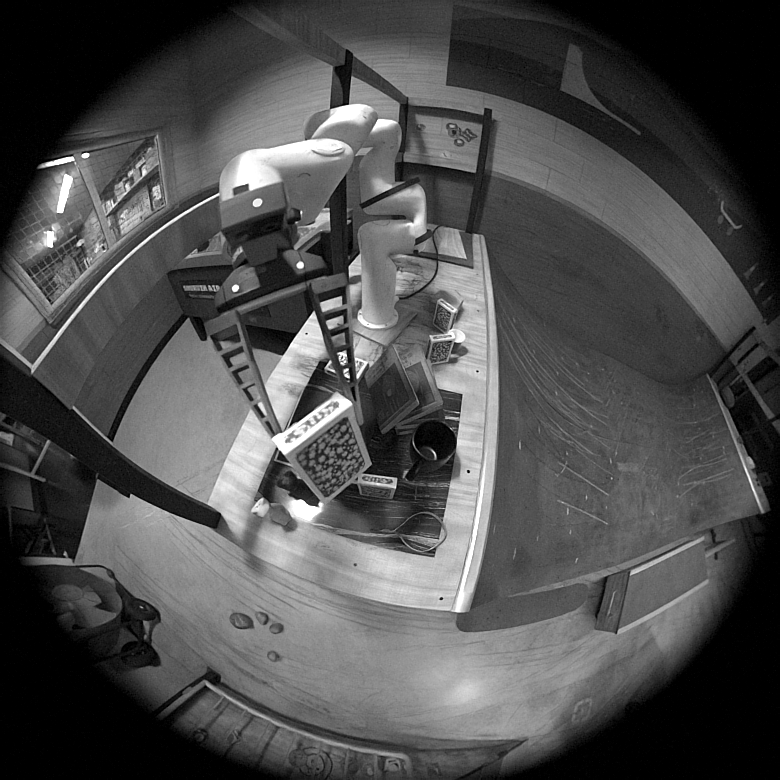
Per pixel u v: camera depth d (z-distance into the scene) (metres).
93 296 0.095
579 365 1.571
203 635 0.439
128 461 0.189
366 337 0.743
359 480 0.414
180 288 1.215
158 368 1.493
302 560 0.392
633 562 0.689
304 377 0.655
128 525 0.695
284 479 0.391
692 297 0.743
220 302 0.165
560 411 1.187
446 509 0.476
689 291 0.739
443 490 0.498
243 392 0.179
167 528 0.821
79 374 0.093
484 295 0.935
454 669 0.521
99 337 0.121
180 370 1.496
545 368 1.297
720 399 0.765
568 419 1.197
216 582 0.725
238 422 1.304
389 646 0.650
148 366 1.463
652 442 1.173
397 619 0.758
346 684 0.444
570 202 0.965
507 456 0.647
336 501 0.473
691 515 0.587
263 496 0.461
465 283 0.977
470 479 0.516
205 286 1.166
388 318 0.755
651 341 1.364
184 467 1.083
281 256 0.179
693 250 0.486
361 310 0.796
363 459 0.245
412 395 0.498
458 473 0.524
